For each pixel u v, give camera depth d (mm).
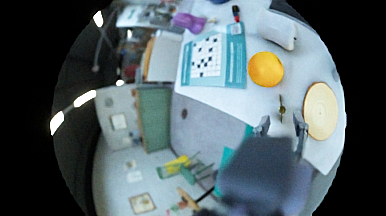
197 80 278
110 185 911
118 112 1707
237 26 119
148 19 1241
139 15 827
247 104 175
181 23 166
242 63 155
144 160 2073
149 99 1742
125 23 781
